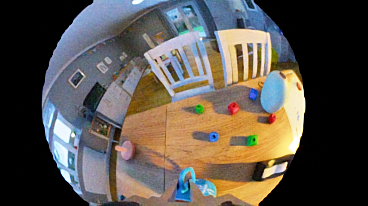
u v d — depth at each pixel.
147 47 3.112
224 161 0.140
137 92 2.301
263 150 0.091
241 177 0.088
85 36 0.522
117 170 0.247
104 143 1.385
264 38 0.110
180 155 0.202
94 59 1.390
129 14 1.160
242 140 0.144
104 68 1.775
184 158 0.192
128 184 0.186
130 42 2.754
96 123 1.358
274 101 0.087
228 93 0.236
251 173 0.077
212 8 1.067
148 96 1.866
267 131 0.107
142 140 0.290
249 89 0.198
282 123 0.073
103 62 1.736
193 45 0.431
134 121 0.378
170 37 2.651
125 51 2.755
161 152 0.231
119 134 1.624
